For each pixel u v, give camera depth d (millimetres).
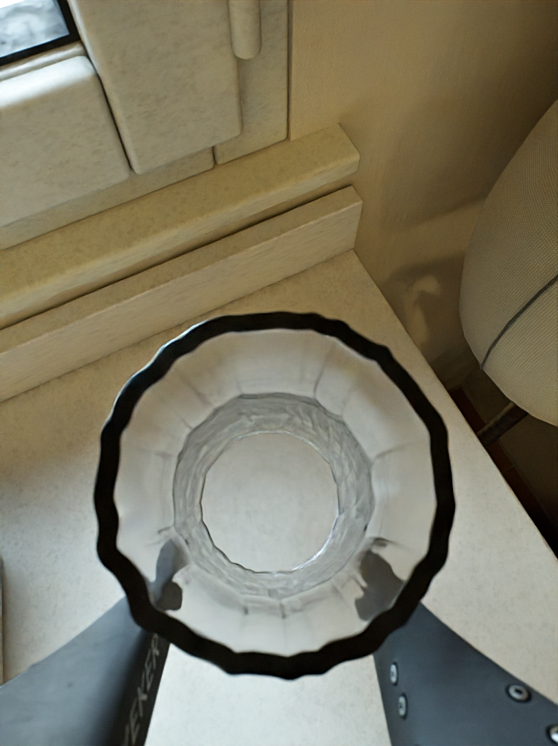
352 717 347
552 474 1110
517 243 317
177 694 351
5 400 424
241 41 253
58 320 382
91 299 388
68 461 407
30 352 386
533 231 304
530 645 361
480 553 382
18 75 246
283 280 462
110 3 222
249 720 346
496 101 428
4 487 400
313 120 355
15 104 240
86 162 280
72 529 389
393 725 119
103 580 376
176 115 281
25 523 391
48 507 395
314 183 359
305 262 455
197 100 279
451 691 105
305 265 459
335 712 348
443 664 112
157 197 345
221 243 404
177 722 346
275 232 408
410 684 109
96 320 390
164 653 141
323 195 427
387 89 362
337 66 326
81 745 94
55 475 403
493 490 398
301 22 291
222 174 351
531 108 458
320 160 355
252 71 302
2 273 325
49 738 95
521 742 94
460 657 114
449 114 414
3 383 403
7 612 369
